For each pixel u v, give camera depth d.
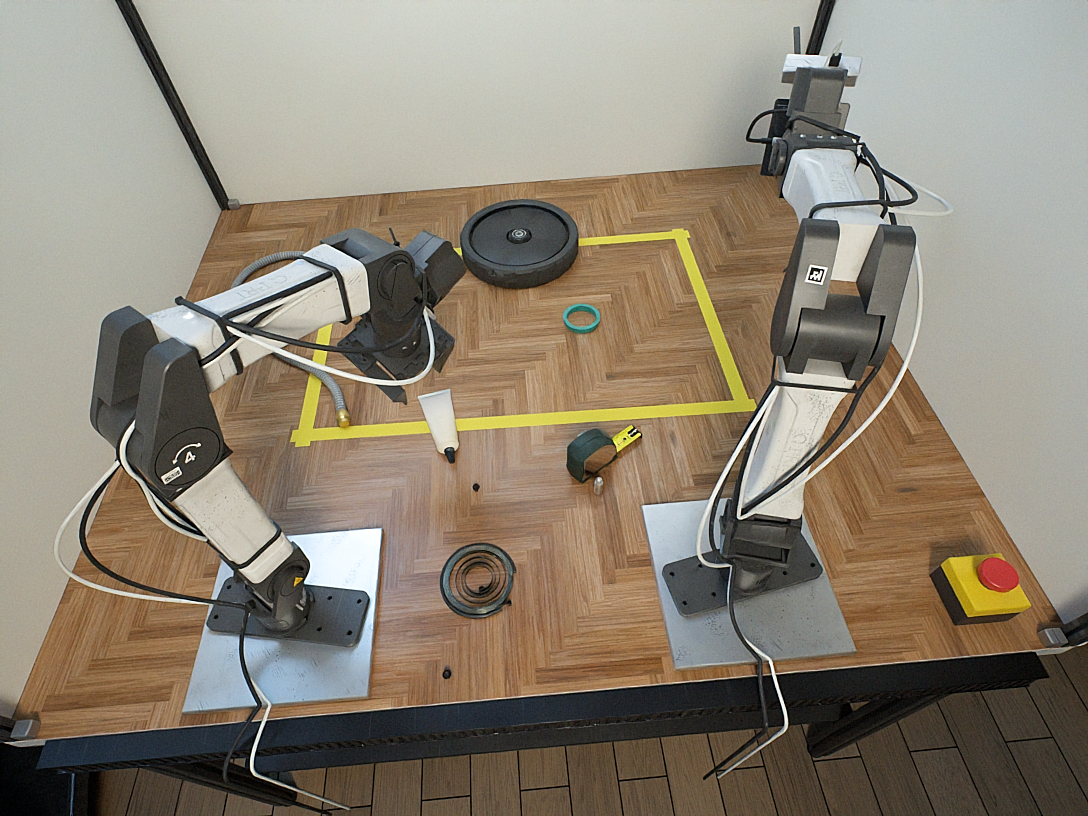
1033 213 0.760
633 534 0.865
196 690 0.746
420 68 1.215
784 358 0.588
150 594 0.839
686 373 1.046
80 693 0.763
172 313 0.497
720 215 1.318
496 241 1.233
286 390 1.059
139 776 1.477
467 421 1.001
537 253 1.204
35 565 0.802
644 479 0.920
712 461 0.935
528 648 0.774
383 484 0.933
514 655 0.770
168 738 0.730
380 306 0.624
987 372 0.857
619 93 1.282
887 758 1.437
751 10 1.177
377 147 1.335
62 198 0.906
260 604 0.725
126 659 0.786
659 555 0.829
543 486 0.920
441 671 0.761
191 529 0.631
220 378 0.508
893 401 0.991
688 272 1.207
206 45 1.155
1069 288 0.719
